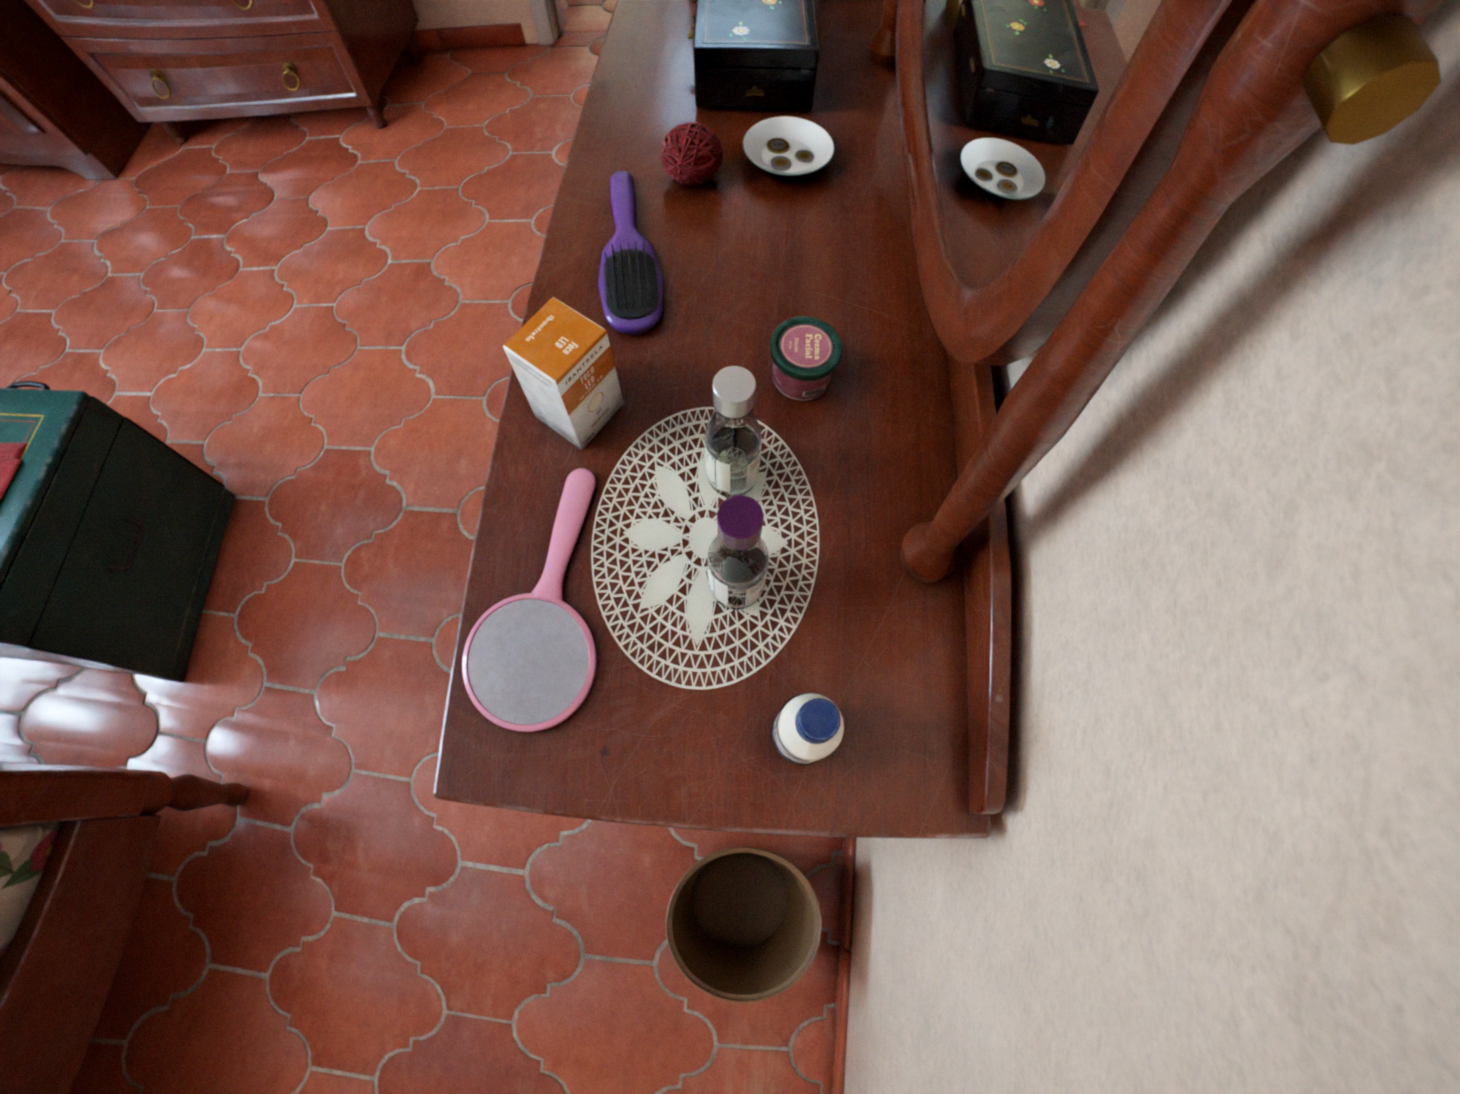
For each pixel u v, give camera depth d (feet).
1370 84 0.468
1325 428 0.764
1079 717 1.410
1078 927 1.272
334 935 3.753
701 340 2.266
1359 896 0.662
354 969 3.683
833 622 1.927
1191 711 1.015
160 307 5.580
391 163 6.182
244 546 4.703
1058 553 1.594
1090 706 1.367
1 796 2.427
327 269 5.675
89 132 5.940
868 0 3.077
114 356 5.380
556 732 1.813
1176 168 0.700
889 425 2.153
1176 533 1.105
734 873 3.947
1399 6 0.472
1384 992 0.629
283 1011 3.580
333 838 3.976
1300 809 0.755
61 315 5.573
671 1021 3.633
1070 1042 1.219
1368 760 0.668
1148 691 1.152
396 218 5.883
